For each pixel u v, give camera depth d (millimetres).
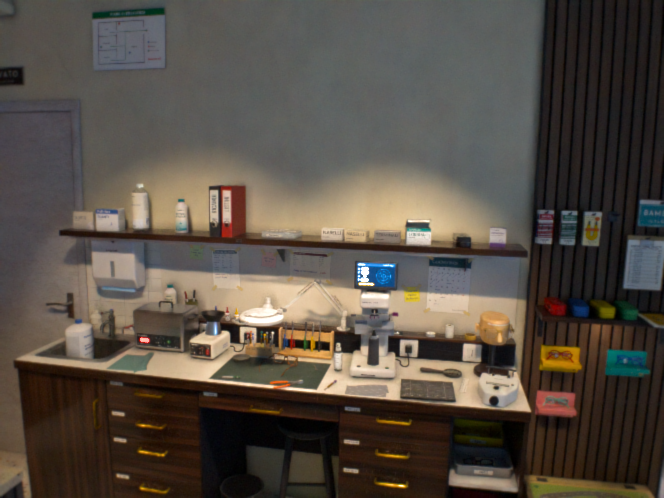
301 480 2922
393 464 2185
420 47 2476
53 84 2852
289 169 2677
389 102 2539
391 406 2128
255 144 2691
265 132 2672
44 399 2466
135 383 2357
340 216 2664
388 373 2326
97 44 2763
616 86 2316
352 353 2663
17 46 2860
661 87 2282
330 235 2536
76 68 2813
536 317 2530
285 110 2637
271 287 2775
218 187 2537
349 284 2696
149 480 2422
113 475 2456
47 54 2833
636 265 2384
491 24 2403
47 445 2504
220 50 2653
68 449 2483
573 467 2622
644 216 2351
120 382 2369
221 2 2617
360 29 2514
